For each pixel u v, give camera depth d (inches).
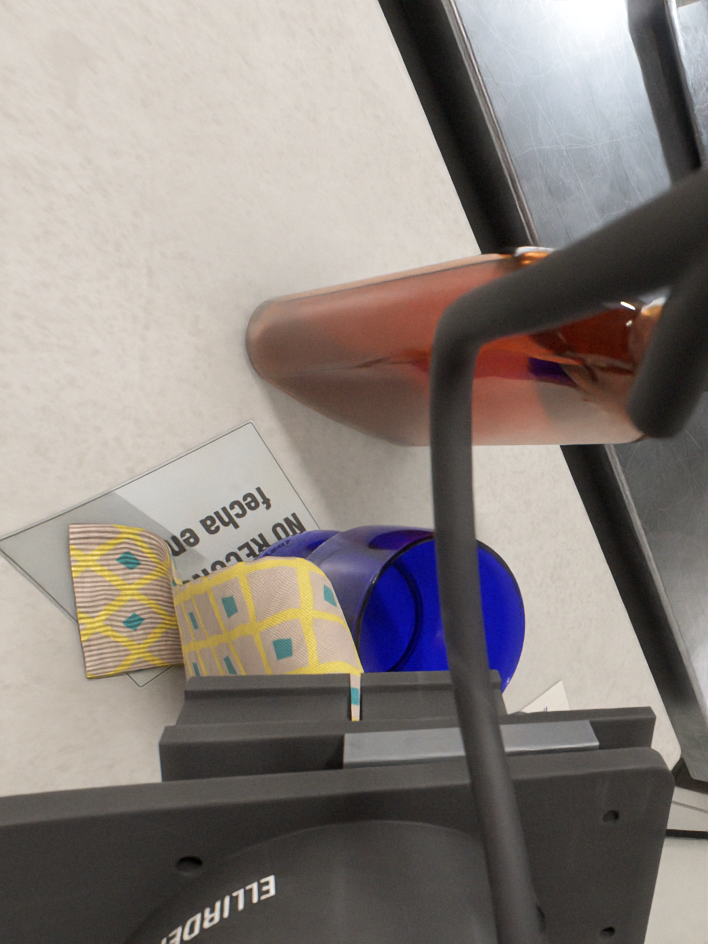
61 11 11.21
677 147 21.71
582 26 18.21
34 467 10.91
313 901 3.92
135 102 11.67
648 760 5.20
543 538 19.27
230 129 12.59
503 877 3.16
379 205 14.79
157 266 11.88
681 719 27.04
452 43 15.65
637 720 5.72
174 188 12.01
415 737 4.99
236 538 13.13
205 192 12.34
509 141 16.68
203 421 12.56
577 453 21.17
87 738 11.68
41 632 11.12
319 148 13.75
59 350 11.04
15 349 10.72
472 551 3.25
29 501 10.90
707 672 25.89
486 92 16.08
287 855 4.21
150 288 11.82
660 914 25.78
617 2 19.14
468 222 16.63
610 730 5.66
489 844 3.22
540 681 19.68
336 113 13.96
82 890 4.06
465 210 17.97
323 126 13.78
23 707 11.07
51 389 11.00
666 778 5.23
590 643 21.21
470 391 3.12
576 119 18.31
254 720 5.10
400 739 4.95
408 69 16.46
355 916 3.86
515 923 3.09
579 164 18.53
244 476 13.15
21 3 10.97
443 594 3.25
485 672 3.38
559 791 4.94
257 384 13.20
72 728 11.52
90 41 11.37
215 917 3.90
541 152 17.48
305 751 4.85
